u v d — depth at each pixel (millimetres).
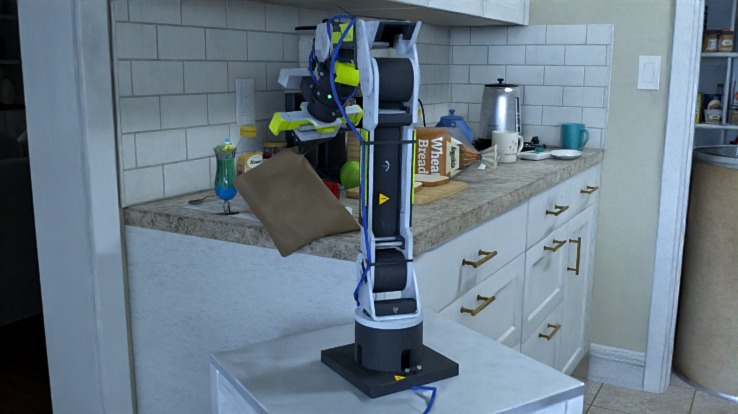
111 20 1414
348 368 954
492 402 891
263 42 1838
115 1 1416
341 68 1144
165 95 1563
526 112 2757
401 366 962
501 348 1064
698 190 2681
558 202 2163
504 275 1777
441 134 1821
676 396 2661
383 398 900
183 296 1455
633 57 2538
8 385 2709
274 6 1862
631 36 2529
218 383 1023
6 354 3002
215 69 1692
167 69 1558
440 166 1836
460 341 1091
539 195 1972
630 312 2695
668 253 2575
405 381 922
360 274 982
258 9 1806
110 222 1454
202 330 1444
